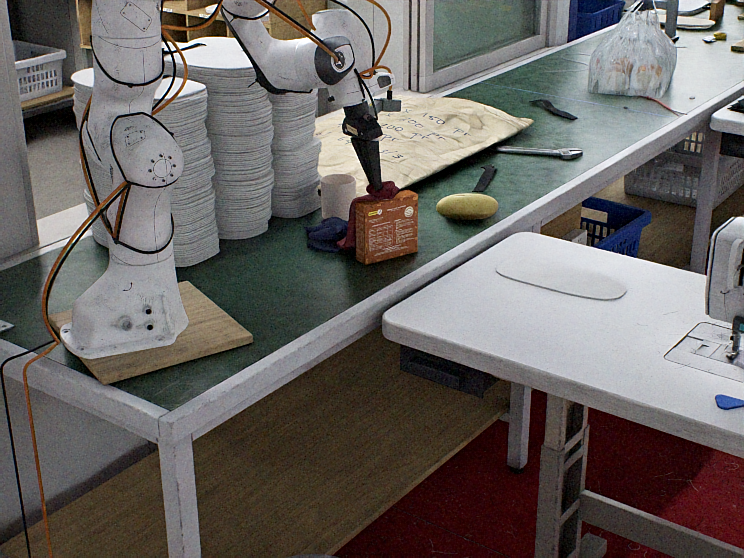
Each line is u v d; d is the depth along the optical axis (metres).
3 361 2.039
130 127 1.874
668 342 2.066
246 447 2.797
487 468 3.049
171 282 2.022
